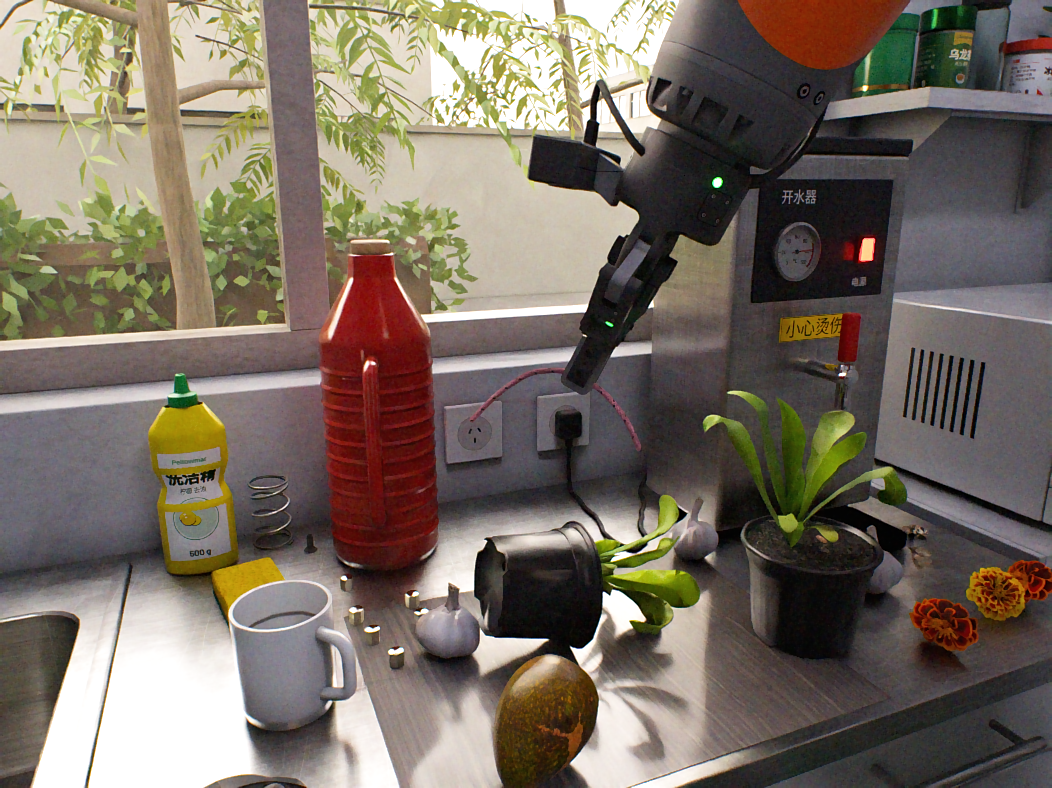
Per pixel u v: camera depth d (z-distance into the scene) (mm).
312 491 988
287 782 532
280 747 589
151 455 826
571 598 663
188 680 672
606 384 1125
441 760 574
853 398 971
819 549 712
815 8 382
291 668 591
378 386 769
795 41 391
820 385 943
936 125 1062
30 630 779
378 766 569
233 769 567
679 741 594
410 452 844
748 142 419
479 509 1040
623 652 710
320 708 616
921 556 894
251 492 957
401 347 811
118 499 897
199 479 838
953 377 1056
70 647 782
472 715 624
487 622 697
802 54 395
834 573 656
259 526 971
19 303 5362
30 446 849
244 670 594
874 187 899
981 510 1032
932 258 1327
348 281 825
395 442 831
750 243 851
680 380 970
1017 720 779
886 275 943
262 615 649
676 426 990
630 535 958
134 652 714
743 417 907
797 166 852
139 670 686
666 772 562
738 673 678
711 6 402
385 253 837
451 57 3452
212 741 596
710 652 710
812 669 684
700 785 557
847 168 880
